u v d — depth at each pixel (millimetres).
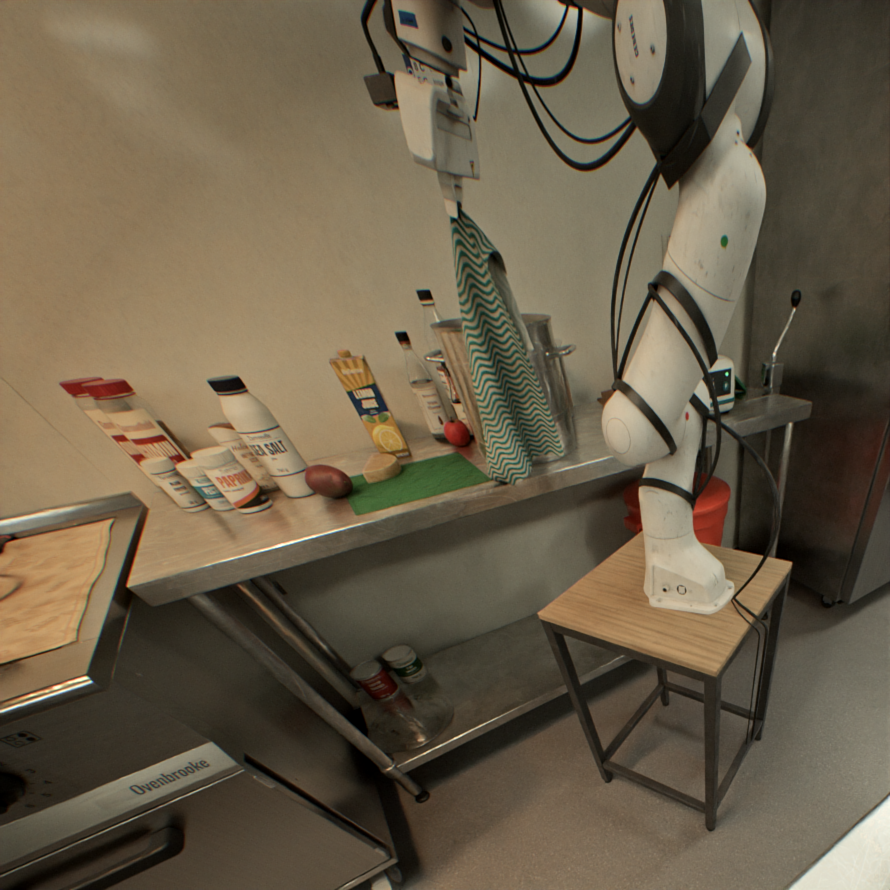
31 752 596
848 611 2123
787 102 1204
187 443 1011
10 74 682
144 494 1018
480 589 1660
